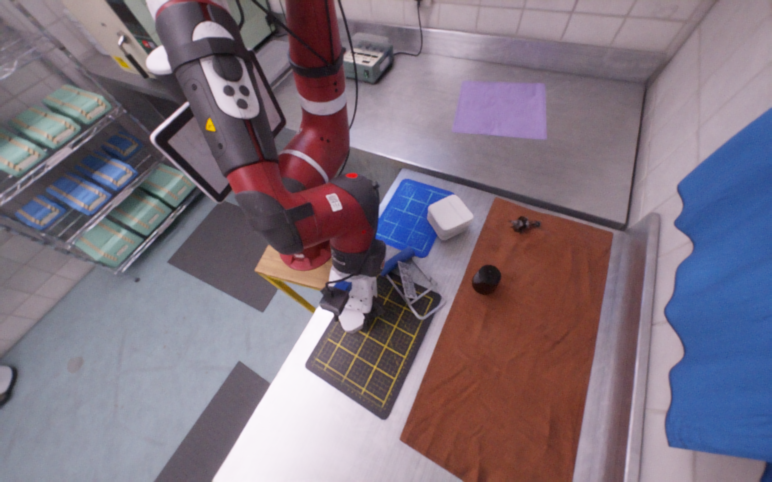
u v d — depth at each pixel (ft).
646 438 1.383
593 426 1.661
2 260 5.159
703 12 2.485
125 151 5.639
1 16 4.180
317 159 2.002
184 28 0.976
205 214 6.858
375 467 1.693
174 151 1.395
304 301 4.120
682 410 0.913
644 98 3.083
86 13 3.494
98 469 4.444
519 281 2.139
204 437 4.468
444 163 2.825
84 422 4.819
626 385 1.550
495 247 2.300
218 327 5.371
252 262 5.984
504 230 2.361
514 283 2.136
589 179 2.518
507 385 1.815
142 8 3.100
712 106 1.894
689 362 0.955
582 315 1.966
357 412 1.847
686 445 0.853
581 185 2.497
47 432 4.813
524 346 1.914
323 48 1.548
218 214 6.783
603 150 2.659
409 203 2.621
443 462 1.662
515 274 2.169
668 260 1.723
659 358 1.498
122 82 4.580
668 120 2.402
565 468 1.583
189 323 5.486
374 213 1.488
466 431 1.722
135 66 3.668
